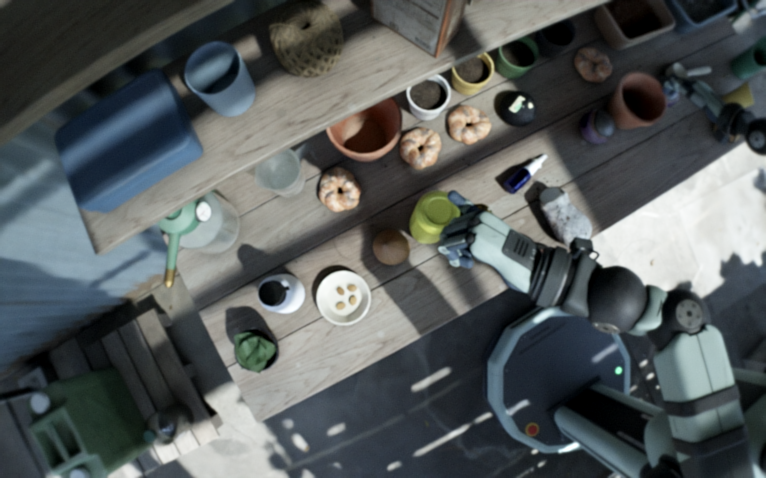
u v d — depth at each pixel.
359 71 0.607
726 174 1.872
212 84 0.591
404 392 1.761
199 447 1.720
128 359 1.638
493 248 0.469
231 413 1.735
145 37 0.279
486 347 1.782
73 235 0.971
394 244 0.946
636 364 1.791
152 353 1.657
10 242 0.822
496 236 0.475
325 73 0.590
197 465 1.713
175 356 1.645
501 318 1.793
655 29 1.019
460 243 0.483
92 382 1.425
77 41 0.273
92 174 0.526
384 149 0.887
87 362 1.632
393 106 0.908
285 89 0.602
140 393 1.629
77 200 0.523
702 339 0.404
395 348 0.984
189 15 0.284
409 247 0.967
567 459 1.753
